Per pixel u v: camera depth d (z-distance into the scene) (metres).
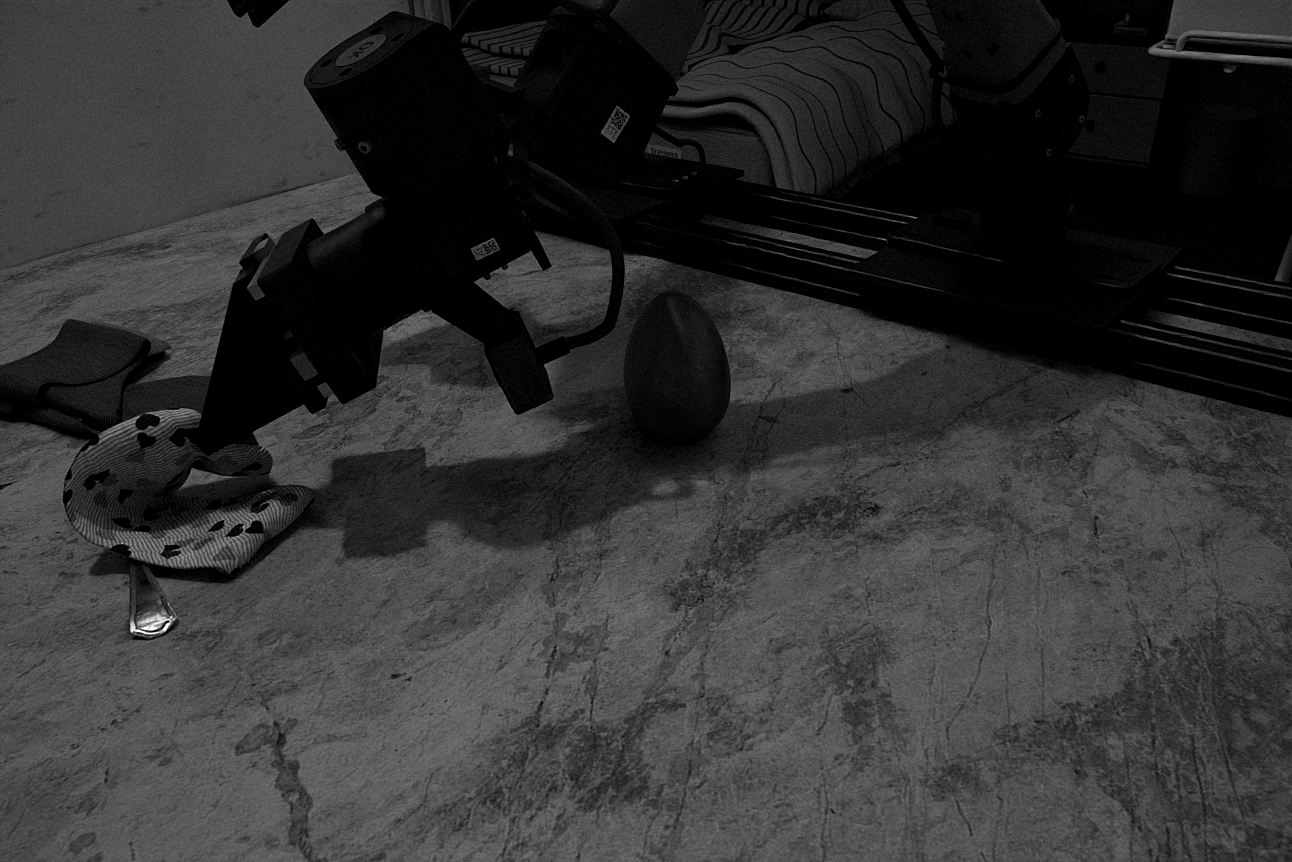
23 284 0.891
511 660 0.457
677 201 0.948
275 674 0.453
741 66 2.687
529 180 0.537
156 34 0.977
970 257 0.765
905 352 0.726
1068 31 3.528
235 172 1.085
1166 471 0.580
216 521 0.548
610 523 0.549
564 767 0.402
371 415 0.663
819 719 0.421
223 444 0.545
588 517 0.554
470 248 0.506
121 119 0.970
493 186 0.500
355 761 0.408
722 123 2.561
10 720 0.432
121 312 0.829
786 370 0.705
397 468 0.604
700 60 2.926
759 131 2.449
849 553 0.520
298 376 0.493
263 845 0.374
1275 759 0.397
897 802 0.384
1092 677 0.438
